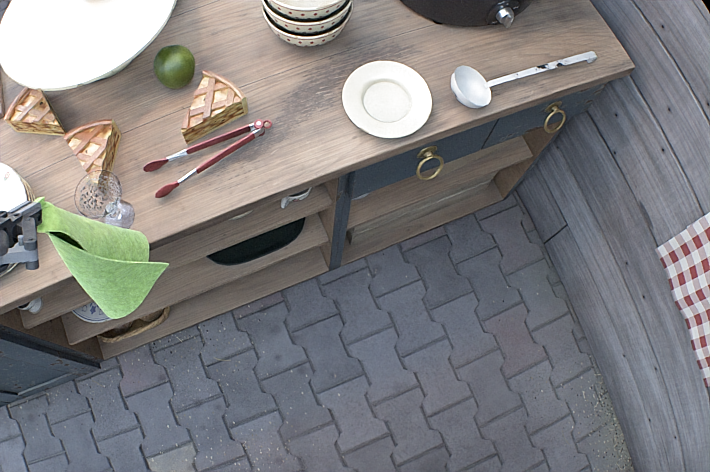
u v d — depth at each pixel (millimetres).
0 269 413
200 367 1741
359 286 1809
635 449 1585
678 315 1208
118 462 1658
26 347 1172
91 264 614
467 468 1658
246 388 1724
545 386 1719
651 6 902
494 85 961
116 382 1726
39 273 871
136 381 1728
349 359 1748
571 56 983
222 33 989
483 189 1755
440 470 1655
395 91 947
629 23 1007
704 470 1139
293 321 1779
